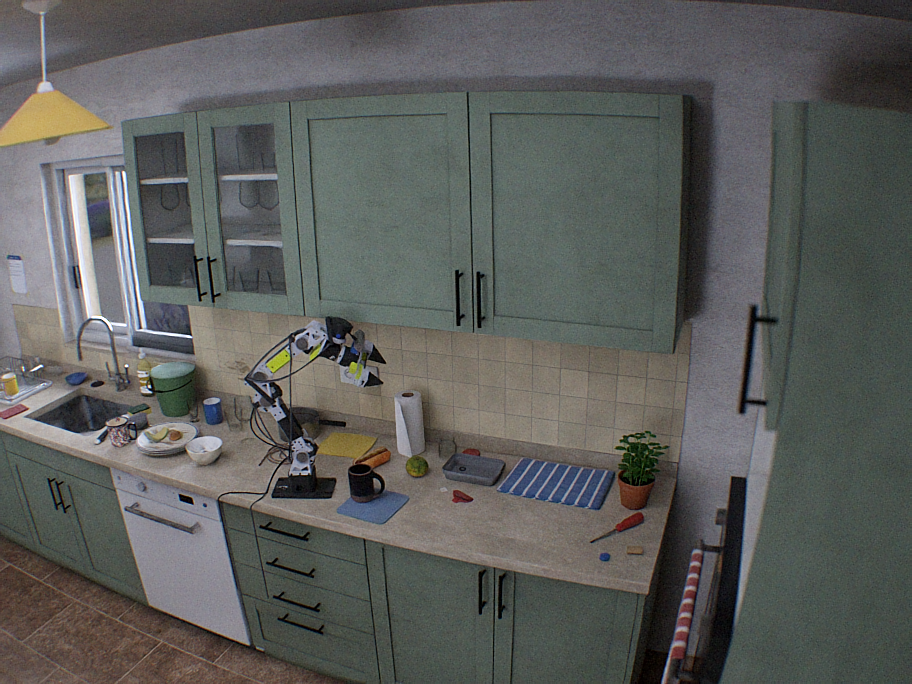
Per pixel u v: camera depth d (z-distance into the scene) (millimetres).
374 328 2741
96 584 3302
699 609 2589
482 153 2014
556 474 2508
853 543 981
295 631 2673
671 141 1796
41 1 1236
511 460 2637
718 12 1910
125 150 2534
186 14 1909
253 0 1814
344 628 2538
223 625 2819
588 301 2043
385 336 2733
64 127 1282
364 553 2363
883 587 978
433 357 2681
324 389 2930
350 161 2193
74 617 3039
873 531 961
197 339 3129
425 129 2064
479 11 2200
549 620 2167
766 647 1098
